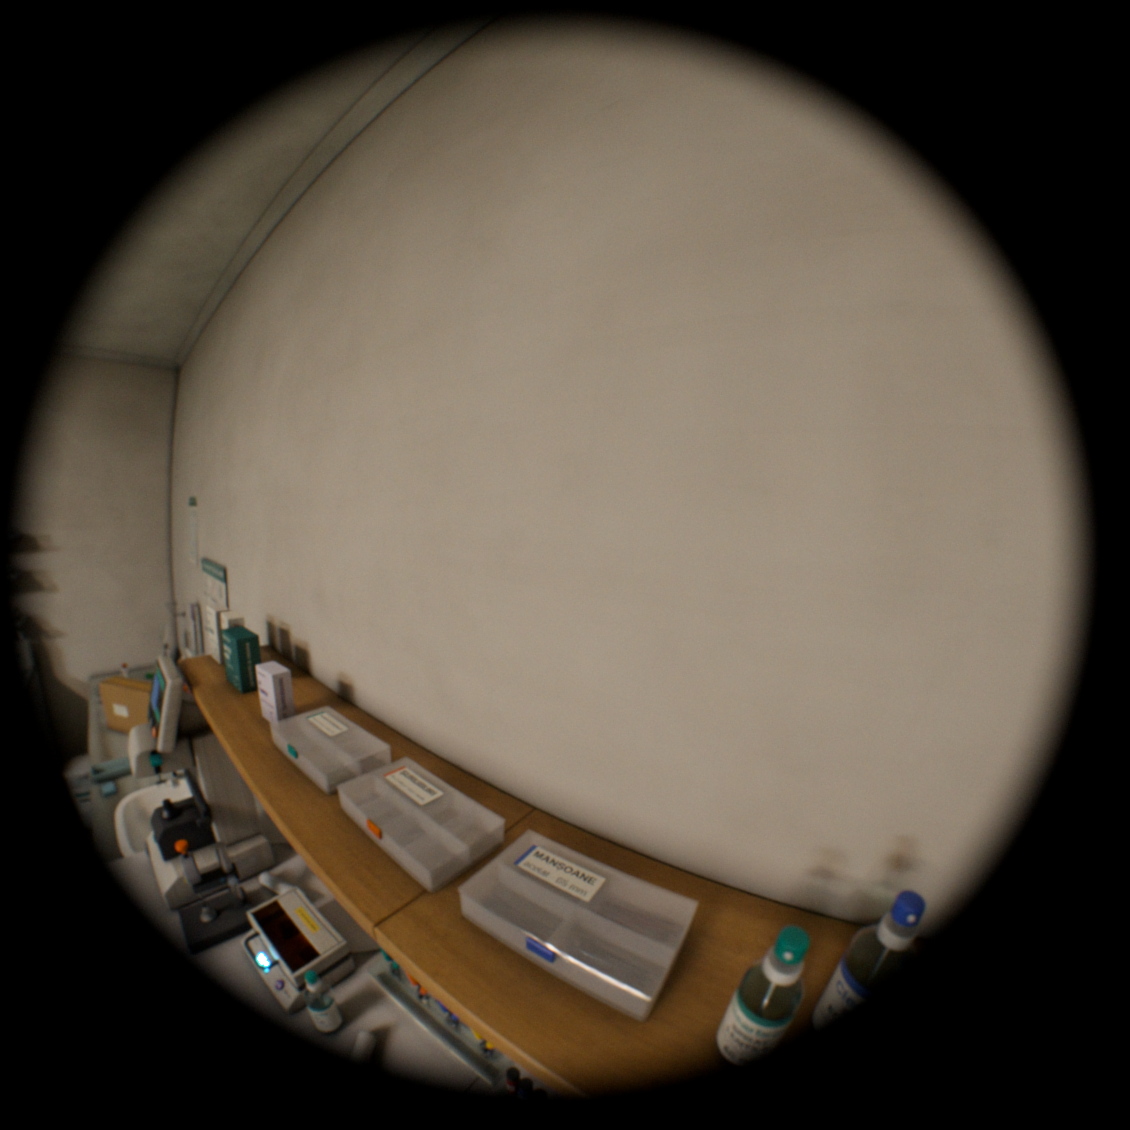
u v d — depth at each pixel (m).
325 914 0.636
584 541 0.393
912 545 0.239
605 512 0.379
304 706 0.637
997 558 0.204
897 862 0.235
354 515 0.632
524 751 0.450
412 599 0.550
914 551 0.238
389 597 0.583
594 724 0.396
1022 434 0.189
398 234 0.560
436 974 0.226
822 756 0.276
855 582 0.263
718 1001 0.203
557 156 0.384
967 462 0.213
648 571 0.358
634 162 0.333
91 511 1.644
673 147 0.309
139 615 1.892
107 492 1.708
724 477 0.316
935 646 0.230
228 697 0.622
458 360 0.482
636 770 0.371
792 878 0.284
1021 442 0.190
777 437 0.290
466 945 0.255
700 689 0.334
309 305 0.751
